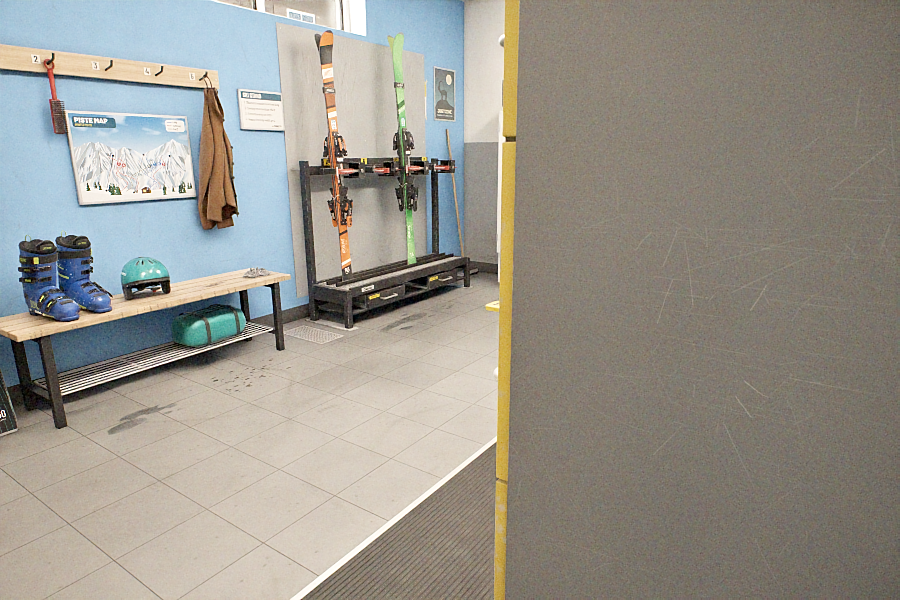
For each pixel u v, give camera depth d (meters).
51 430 2.452
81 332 2.890
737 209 0.379
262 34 3.495
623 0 0.391
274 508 1.911
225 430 2.447
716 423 0.417
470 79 5.262
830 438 0.376
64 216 2.752
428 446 2.309
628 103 0.404
